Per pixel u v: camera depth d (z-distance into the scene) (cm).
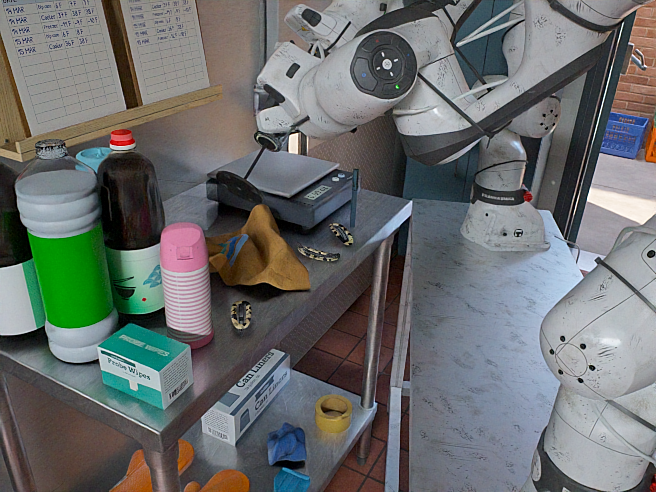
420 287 124.7
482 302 120.4
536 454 68.4
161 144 133.9
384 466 183.5
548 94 57.1
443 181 278.2
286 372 176.8
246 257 109.4
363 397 170.3
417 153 68.5
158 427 74.4
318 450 157.2
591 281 52.6
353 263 118.9
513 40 124.9
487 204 140.6
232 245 108.5
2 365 87.6
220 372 84.4
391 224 134.2
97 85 107.2
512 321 114.7
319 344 237.8
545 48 53.3
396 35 59.4
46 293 79.5
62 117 101.6
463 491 78.2
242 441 158.9
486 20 240.6
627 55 281.2
